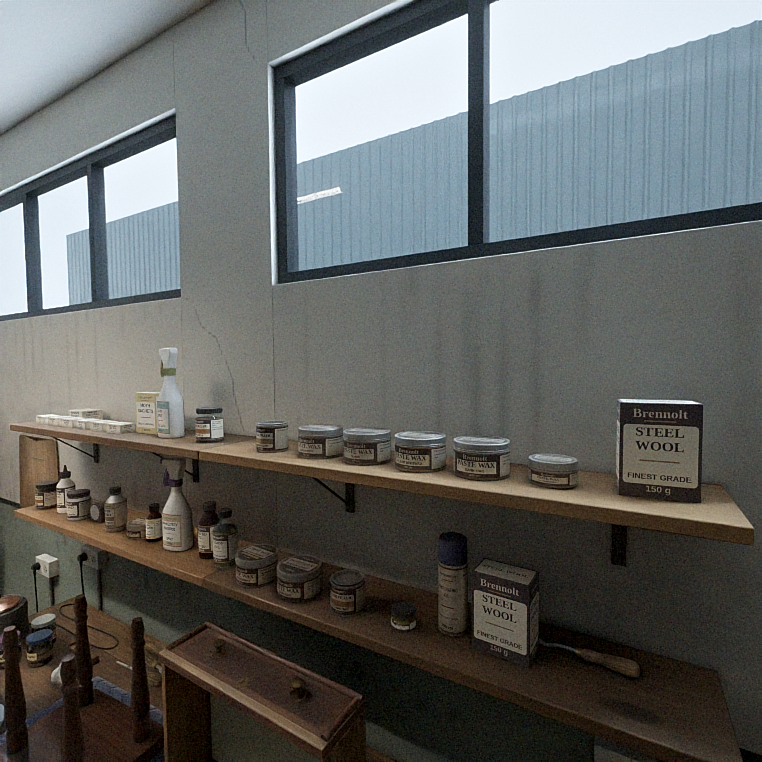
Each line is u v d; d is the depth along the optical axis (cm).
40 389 192.3
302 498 119.1
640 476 66.3
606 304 80.2
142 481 156.5
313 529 117.6
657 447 65.1
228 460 101.1
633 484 66.7
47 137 179.5
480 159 93.2
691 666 75.0
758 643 71.4
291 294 117.9
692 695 68.5
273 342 122.1
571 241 85.0
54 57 150.7
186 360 141.2
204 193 133.4
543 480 72.0
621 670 72.5
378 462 89.2
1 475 216.8
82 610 117.7
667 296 75.5
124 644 151.2
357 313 107.5
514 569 80.4
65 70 157.3
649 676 72.8
